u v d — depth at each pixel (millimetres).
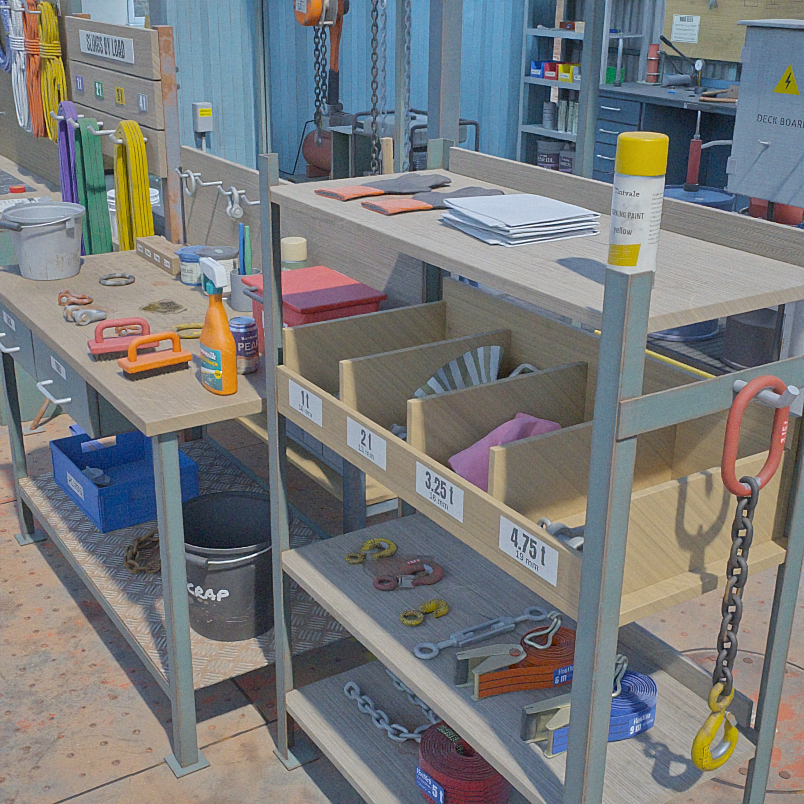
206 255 2907
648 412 1409
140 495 3338
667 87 7470
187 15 7106
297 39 7585
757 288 1492
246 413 2295
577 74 8111
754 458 1640
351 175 6947
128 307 2880
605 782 1743
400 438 2004
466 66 8375
